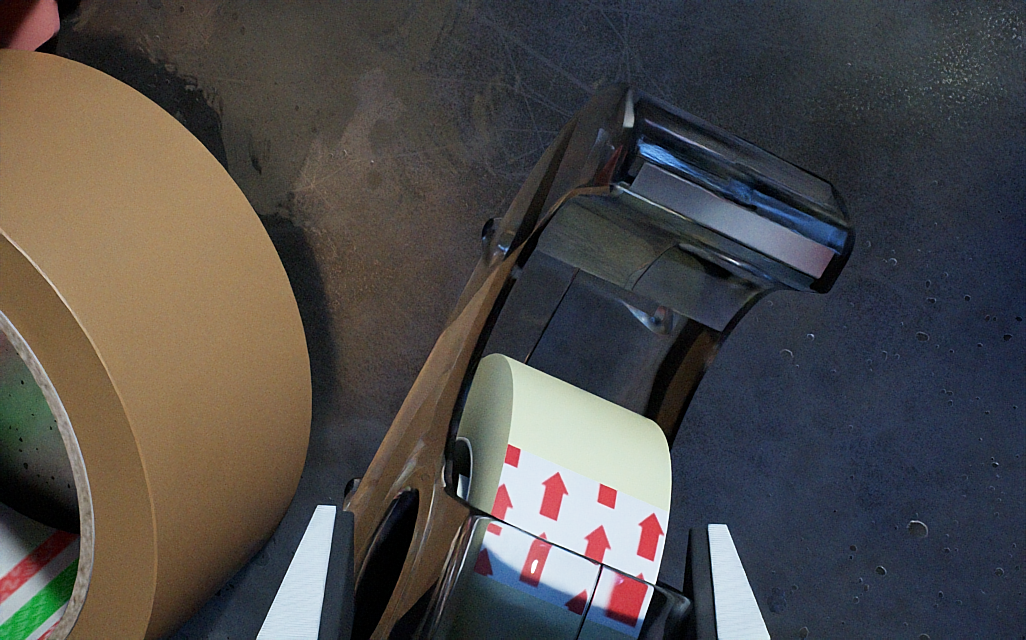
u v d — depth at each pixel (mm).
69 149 330
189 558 331
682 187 224
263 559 381
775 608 344
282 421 351
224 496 337
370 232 350
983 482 322
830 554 337
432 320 351
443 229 344
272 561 380
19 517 393
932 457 324
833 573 338
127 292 319
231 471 337
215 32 349
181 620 345
